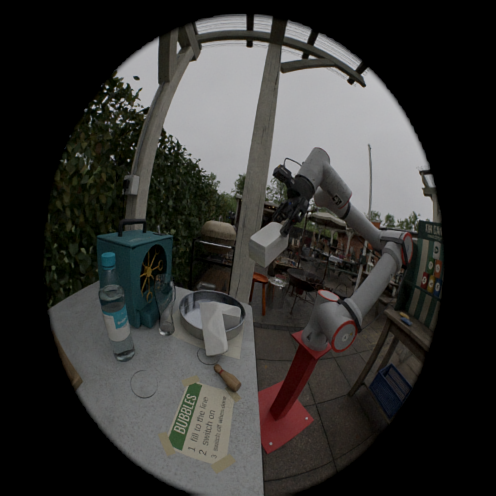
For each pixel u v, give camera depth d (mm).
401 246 296
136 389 166
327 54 352
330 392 840
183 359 289
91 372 120
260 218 581
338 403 710
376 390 542
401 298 644
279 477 271
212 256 2058
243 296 638
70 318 169
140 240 321
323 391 866
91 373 118
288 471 300
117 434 62
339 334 372
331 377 1001
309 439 488
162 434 114
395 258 318
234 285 630
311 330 561
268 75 442
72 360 94
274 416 675
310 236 10984
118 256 268
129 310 293
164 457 78
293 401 642
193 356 308
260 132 515
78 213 299
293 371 625
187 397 203
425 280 384
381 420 335
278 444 486
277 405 676
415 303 529
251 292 2266
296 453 411
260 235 361
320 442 441
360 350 1308
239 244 600
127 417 104
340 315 404
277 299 2187
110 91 211
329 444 401
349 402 680
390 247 343
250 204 572
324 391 864
